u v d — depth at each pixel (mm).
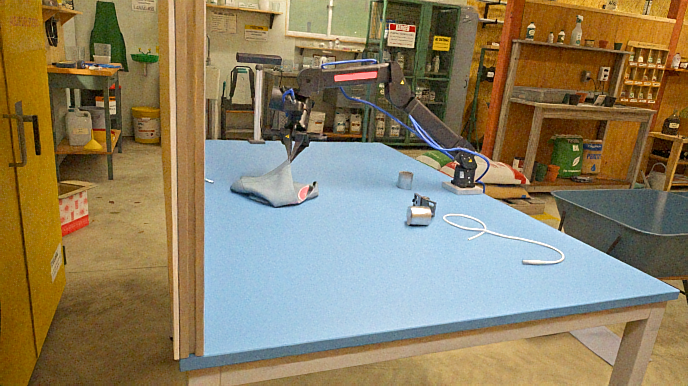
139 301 2284
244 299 746
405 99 1329
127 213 3358
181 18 483
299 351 654
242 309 718
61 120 4442
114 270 2554
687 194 3500
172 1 475
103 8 5205
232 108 5834
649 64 5248
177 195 535
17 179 1447
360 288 813
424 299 796
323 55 5894
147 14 5412
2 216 1321
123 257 2708
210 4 5404
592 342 2274
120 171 4327
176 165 525
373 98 5953
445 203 1329
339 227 1080
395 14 6373
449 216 1223
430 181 1548
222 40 5756
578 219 2287
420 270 901
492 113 4903
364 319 720
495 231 1145
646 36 5219
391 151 1962
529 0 4600
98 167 4388
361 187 1410
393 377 1911
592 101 4972
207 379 629
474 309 778
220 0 5618
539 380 1973
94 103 4919
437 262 943
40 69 1767
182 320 581
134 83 5578
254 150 1759
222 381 638
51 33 3768
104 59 4353
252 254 905
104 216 3269
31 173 1618
